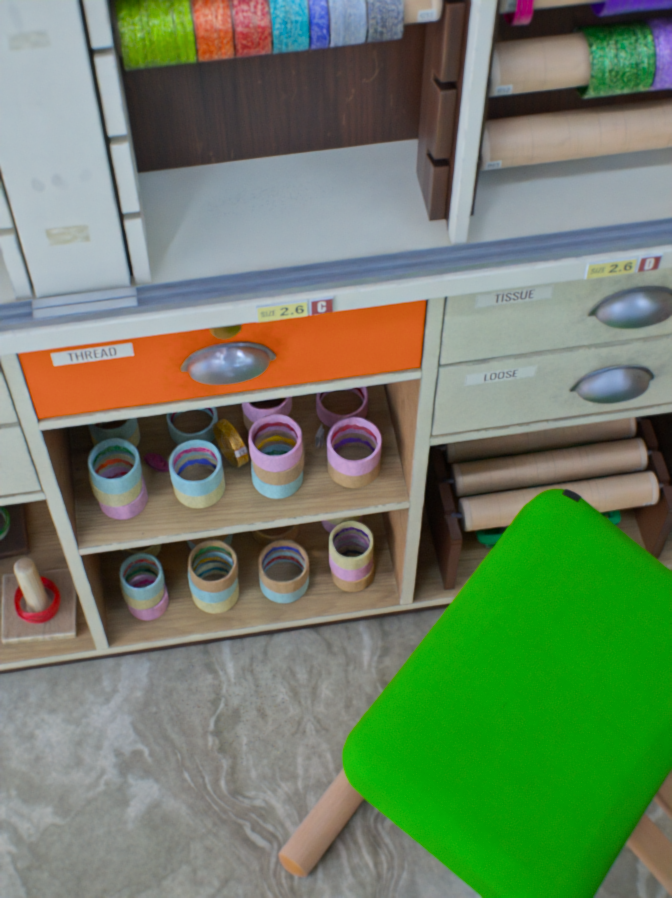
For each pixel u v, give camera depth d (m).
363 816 1.998
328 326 1.483
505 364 1.593
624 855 1.963
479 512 1.965
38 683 2.116
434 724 1.487
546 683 1.531
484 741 1.490
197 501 1.803
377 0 1.186
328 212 1.431
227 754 2.051
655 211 1.427
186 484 1.768
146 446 1.873
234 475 1.846
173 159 1.456
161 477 1.846
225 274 1.387
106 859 1.968
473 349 1.559
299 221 1.425
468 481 1.997
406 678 1.519
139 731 2.072
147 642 2.043
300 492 1.830
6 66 1.126
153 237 1.415
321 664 2.128
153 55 1.228
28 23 1.095
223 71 1.369
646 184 1.448
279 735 2.066
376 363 1.552
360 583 2.065
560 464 2.007
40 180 1.236
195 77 1.369
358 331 1.498
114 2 1.180
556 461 2.008
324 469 1.850
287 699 2.098
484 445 2.032
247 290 1.373
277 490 1.808
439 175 1.367
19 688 2.112
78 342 1.373
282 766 2.040
